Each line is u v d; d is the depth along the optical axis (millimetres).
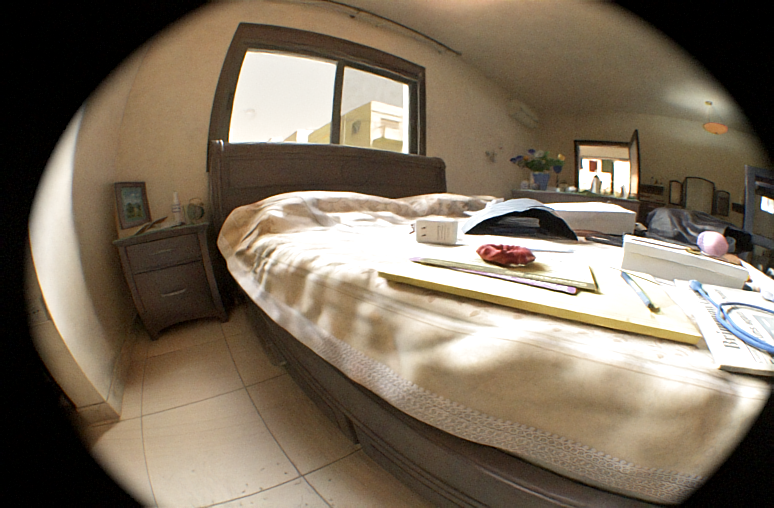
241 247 766
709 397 67
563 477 140
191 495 203
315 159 1357
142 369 574
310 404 605
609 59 1232
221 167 990
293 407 583
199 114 867
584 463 119
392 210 1195
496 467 168
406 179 1865
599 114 2820
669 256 282
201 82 755
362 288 304
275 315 442
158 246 731
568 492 119
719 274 214
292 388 664
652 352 123
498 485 158
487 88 2463
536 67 1919
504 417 169
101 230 568
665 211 662
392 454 312
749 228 442
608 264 390
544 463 165
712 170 1758
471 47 1698
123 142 606
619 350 132
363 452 454
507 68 2094
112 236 696
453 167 2442
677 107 1530
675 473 57
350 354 300
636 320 156
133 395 433
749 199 401
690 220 534
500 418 171
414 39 1532
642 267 325
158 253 738
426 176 2000
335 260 387
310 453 432
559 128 3458
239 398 579
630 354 125
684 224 568
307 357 443
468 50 1774
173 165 901
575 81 2020
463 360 194
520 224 726
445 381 205
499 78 2423
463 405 193
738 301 147
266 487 304
